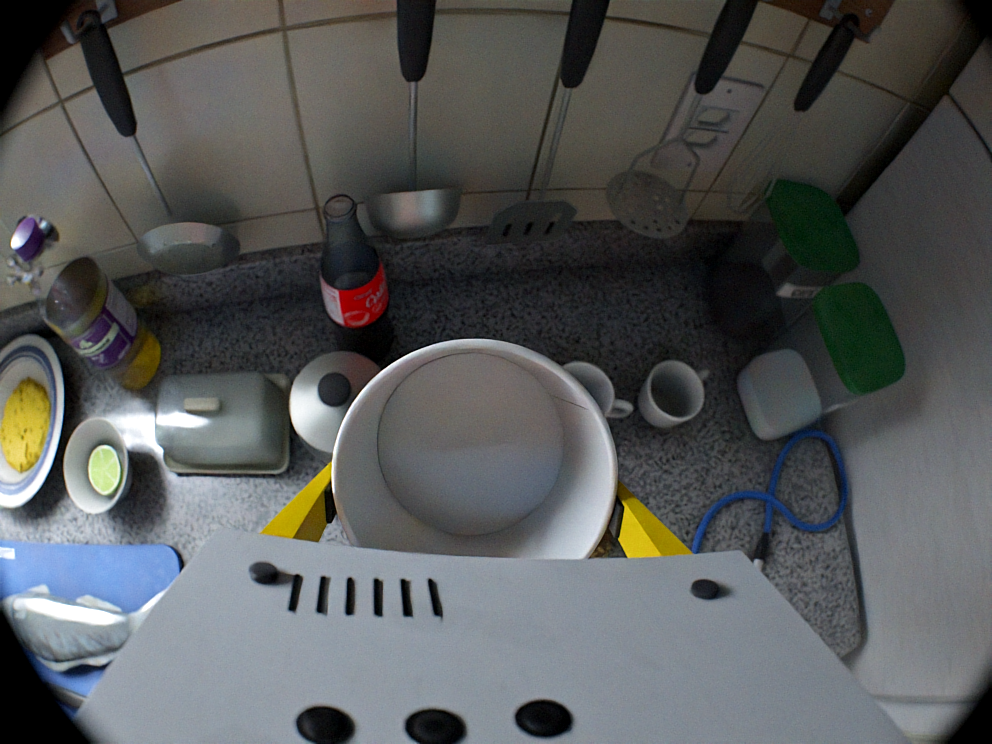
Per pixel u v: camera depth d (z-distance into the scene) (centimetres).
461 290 57.6
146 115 28.7
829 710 5.5
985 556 31.9
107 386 46.4
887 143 46.3
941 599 37.2
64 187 30.5
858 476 53.6
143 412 46.3
